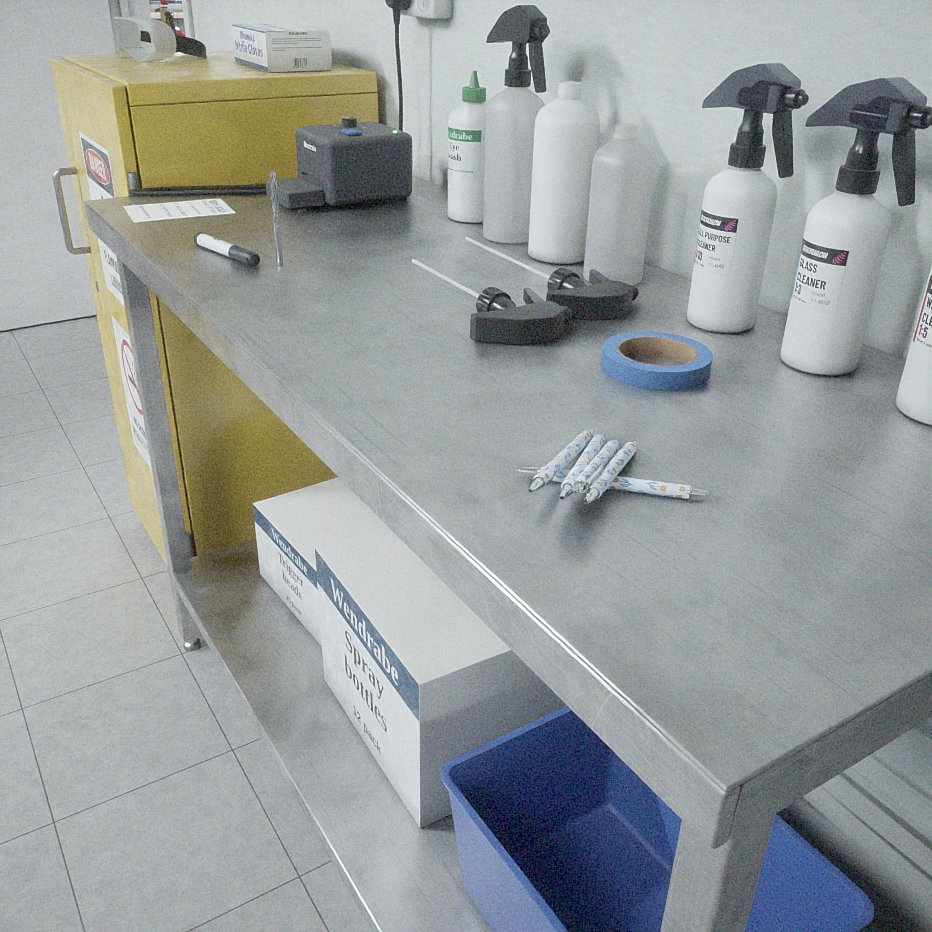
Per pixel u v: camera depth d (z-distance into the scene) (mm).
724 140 1038
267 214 1375
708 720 466
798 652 514
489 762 1116
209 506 1818
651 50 1098
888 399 822
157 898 1362
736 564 589
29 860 1415
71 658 1824
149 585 2041
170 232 1274
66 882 1383
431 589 1287
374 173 1412
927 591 567
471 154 1300
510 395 814
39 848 1435
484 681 1177
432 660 1156
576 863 1194
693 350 870
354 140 1374
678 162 1105
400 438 736
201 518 1819
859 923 913
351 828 1240
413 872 1182
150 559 2129
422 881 1171
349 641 1327
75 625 1914
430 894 1154
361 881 1169
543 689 1248
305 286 1075
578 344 926
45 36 3077
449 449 721
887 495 671
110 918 1333
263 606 1662
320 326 958
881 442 746
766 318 1007
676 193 1120
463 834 1082
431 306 1020
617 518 635
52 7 3055
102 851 1432
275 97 1554
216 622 1619
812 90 928
